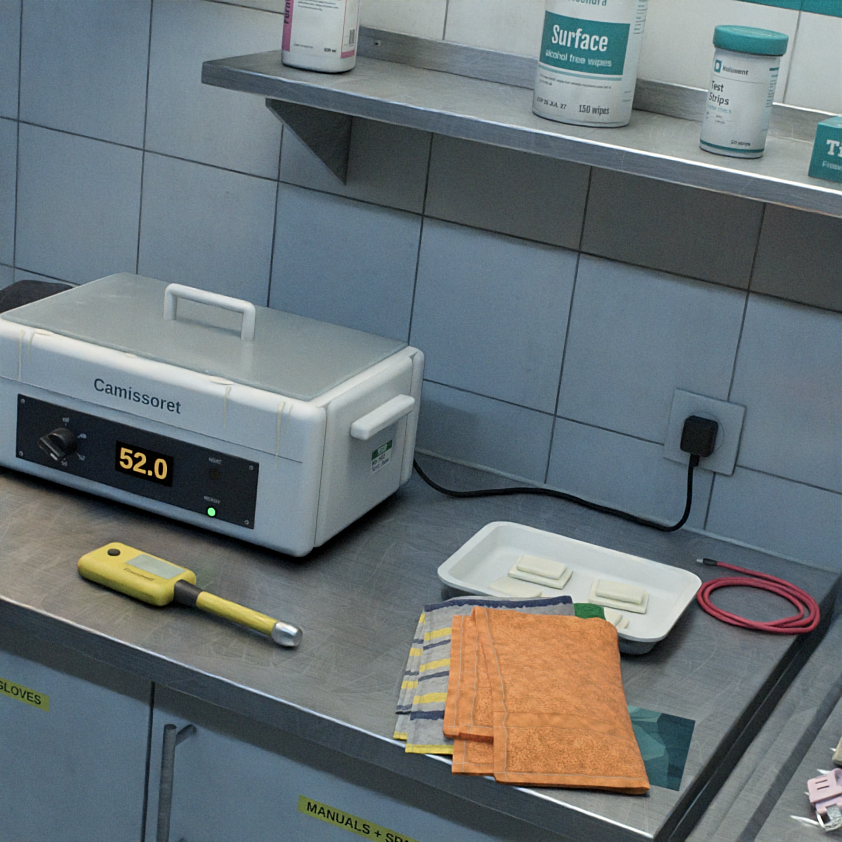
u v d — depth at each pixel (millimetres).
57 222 2284
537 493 2035
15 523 1799
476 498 2000
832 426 1878
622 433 1994
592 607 1650
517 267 1998
